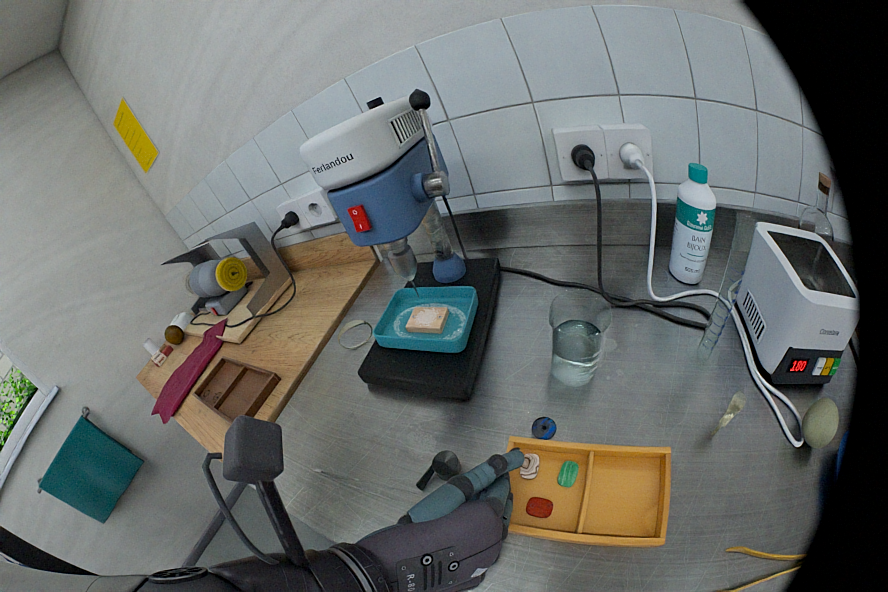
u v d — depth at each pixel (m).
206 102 0.582
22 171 0.580
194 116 0.634
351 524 0.299
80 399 0.873
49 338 0.775
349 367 0.502
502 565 0.193
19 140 0.523
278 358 0.624
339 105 0.476
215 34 0.409
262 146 0.635
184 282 0.960
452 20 0.266
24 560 0.188
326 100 0.477
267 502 0.116
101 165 0.861
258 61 0.449
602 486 0.186
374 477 0.335
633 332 0.270
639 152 0.222
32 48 0.334
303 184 0.679
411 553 0.134
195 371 0.767
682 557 0.080
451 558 0.133
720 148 0.124
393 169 0.267
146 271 1.099
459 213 0.529
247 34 0.397
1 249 0.575
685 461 0.138
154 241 1.114
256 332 0.762
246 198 0.811
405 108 0.276
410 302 0.488
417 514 0.159
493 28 0.246
